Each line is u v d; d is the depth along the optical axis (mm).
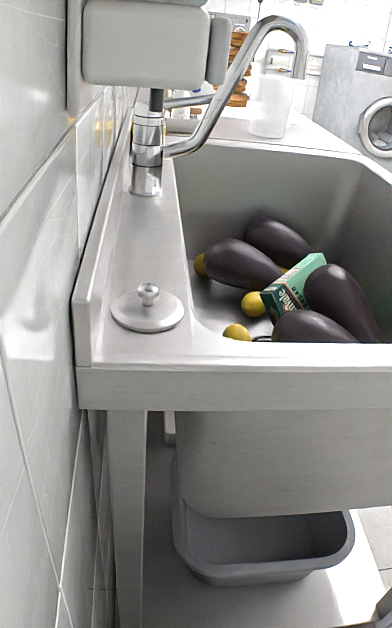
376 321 949
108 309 416
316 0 3331
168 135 1058
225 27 249
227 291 1060
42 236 226
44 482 240
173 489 878
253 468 507
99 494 603
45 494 242
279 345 395
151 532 944
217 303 1012
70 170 299
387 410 469
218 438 473
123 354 363
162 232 570
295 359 378
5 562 159
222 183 1072
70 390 339
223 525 972
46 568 236
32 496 211
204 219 1115
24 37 162
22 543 187
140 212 620
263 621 797
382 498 585
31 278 207
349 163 1064
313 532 951
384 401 402
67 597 304
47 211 235
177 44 245
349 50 3062
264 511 569
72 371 348
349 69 3076
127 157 807
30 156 191
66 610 303
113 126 642
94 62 247
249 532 962
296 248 1044
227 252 975
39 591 215
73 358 352
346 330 812
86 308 318
